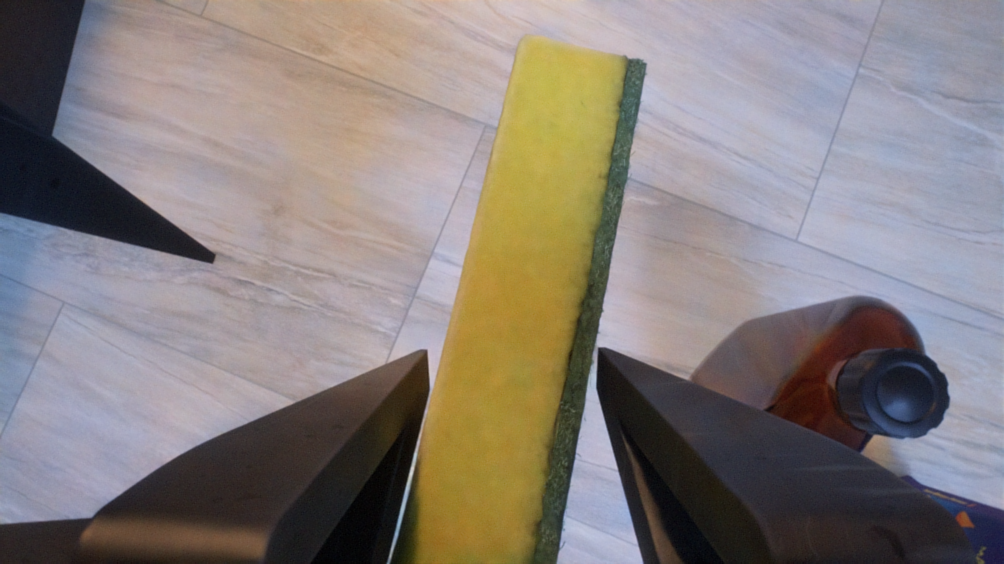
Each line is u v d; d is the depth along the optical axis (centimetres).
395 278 47.6
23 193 7.9
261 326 47.6
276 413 10.3
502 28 49.6
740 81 48.4
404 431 12.8
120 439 47.0
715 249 47.0
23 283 48.7
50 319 48.2
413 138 48.9
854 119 47.7
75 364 47.8
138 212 9.2
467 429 12.5
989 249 46.2
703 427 9.6
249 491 7.8
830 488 7.6
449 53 49.6
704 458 8.6
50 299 48.4
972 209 46.6
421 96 49.2
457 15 49.9
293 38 50.2
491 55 49.4
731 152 47.8
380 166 48.7
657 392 11.2
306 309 47.6
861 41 48.4
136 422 47.1
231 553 6.9
